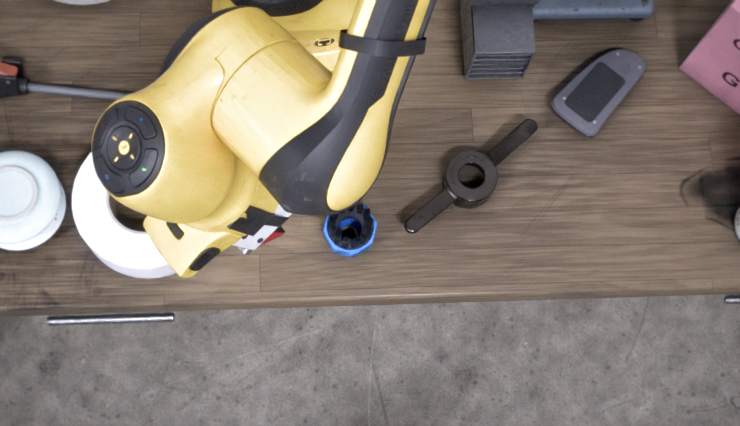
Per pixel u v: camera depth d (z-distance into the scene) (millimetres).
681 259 1294
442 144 1313
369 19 768
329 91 798
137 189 817
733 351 2214
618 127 1333
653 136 1333
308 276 1260
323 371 2150
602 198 1308
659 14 1377
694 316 2228
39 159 1211
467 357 2176
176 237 963
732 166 1330
